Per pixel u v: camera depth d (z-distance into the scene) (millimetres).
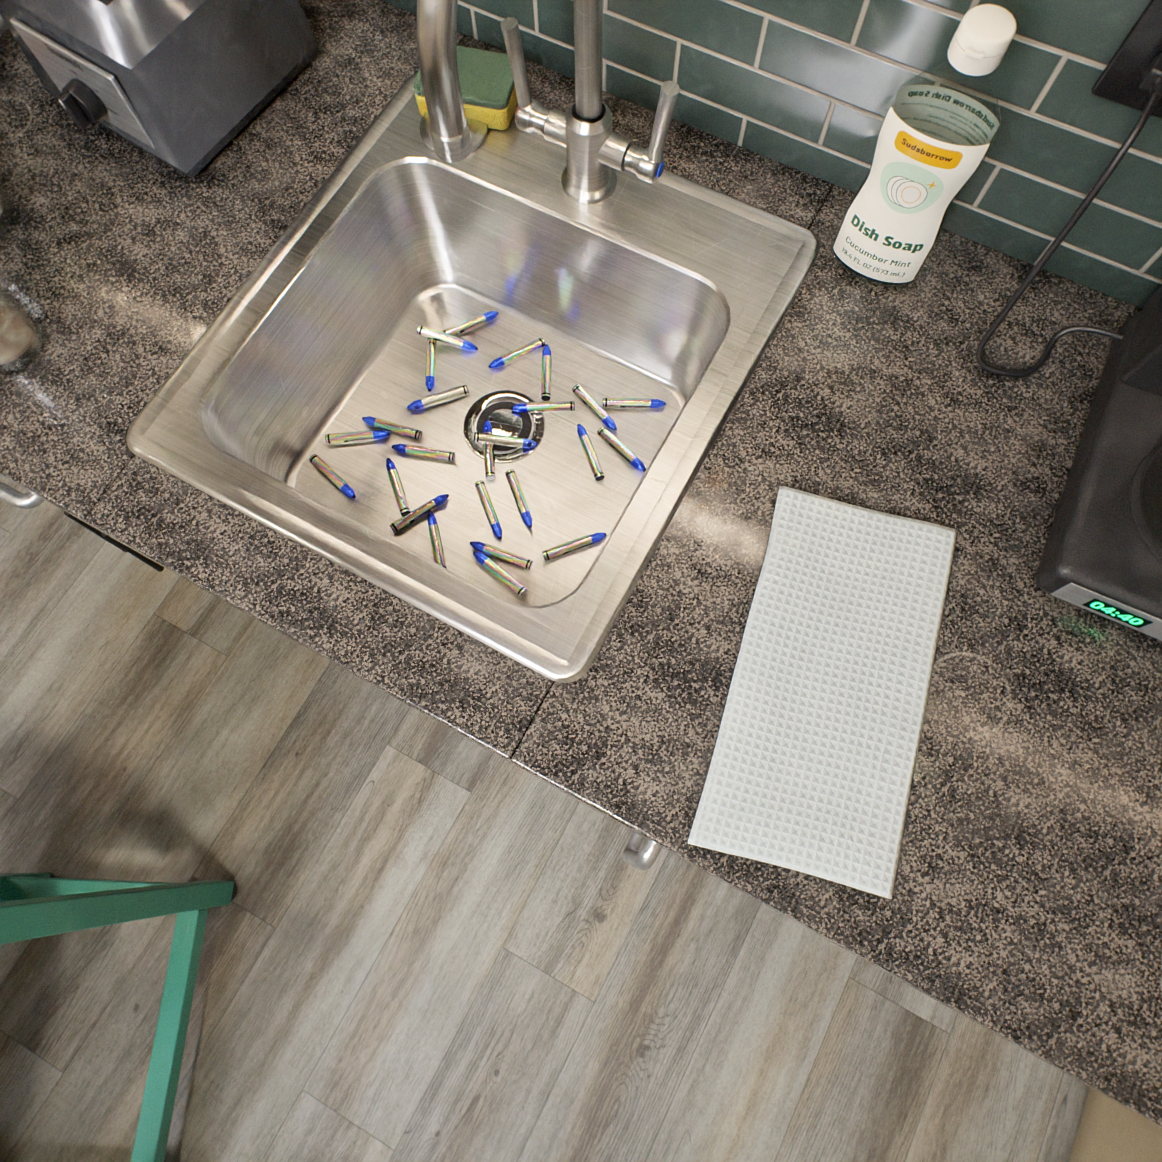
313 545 678
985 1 595
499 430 900
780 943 1424
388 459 885
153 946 1429
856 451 706
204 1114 1350
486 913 1443
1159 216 668
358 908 1446
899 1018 1387
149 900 1165
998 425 713
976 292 755
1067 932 587
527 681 646
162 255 774
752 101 758
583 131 715
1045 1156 1325
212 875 1465
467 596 665
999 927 588
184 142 761
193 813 1498
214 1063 1373
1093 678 643
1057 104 631
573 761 626
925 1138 1333
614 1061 1370
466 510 875
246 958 1422
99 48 692
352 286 846
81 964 1421
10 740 1542
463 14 836
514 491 870
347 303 851
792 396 723
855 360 734
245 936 1433
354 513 875
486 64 799
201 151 781
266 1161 1329
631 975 1410
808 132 758
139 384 731
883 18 639
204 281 765
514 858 1471
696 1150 1330
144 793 1510
